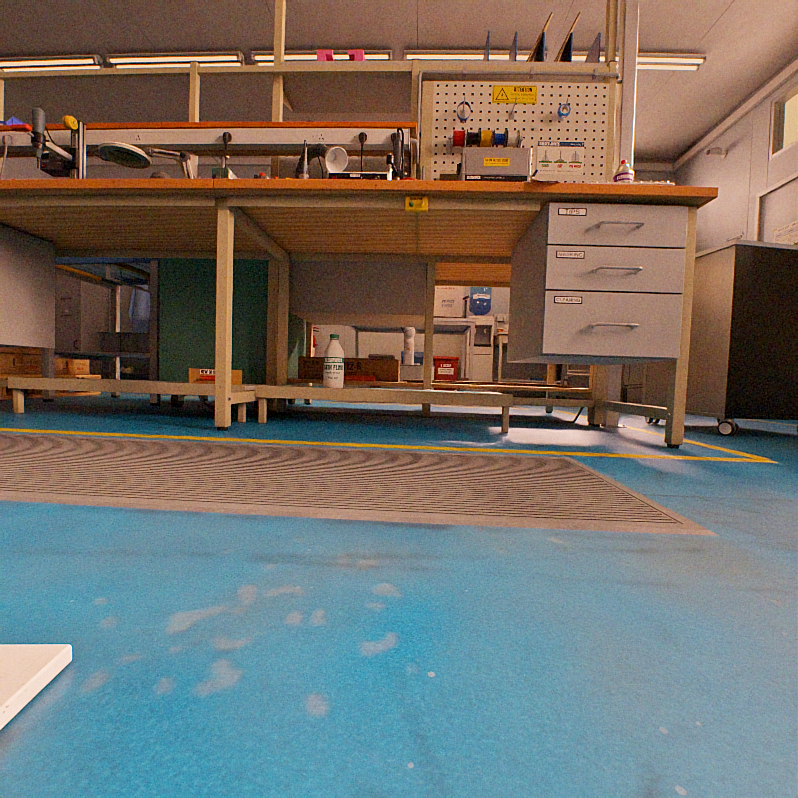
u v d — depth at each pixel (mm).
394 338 5149
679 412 1254
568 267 1217
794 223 3259
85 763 190
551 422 1970
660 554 459
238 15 3105
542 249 1258
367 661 271
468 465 893
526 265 1449
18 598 326
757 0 2800
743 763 201
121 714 220
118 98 4105
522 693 247
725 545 489
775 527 558
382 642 291
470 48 3364
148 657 266
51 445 955
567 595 364
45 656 243
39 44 3405
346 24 3167
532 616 330
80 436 1113
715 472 917
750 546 488
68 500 565
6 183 1244
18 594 331
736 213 3896
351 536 484
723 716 231
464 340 4465
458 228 1489
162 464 801
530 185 1176
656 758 204
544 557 443
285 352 1878
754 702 242
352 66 1823
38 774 184
